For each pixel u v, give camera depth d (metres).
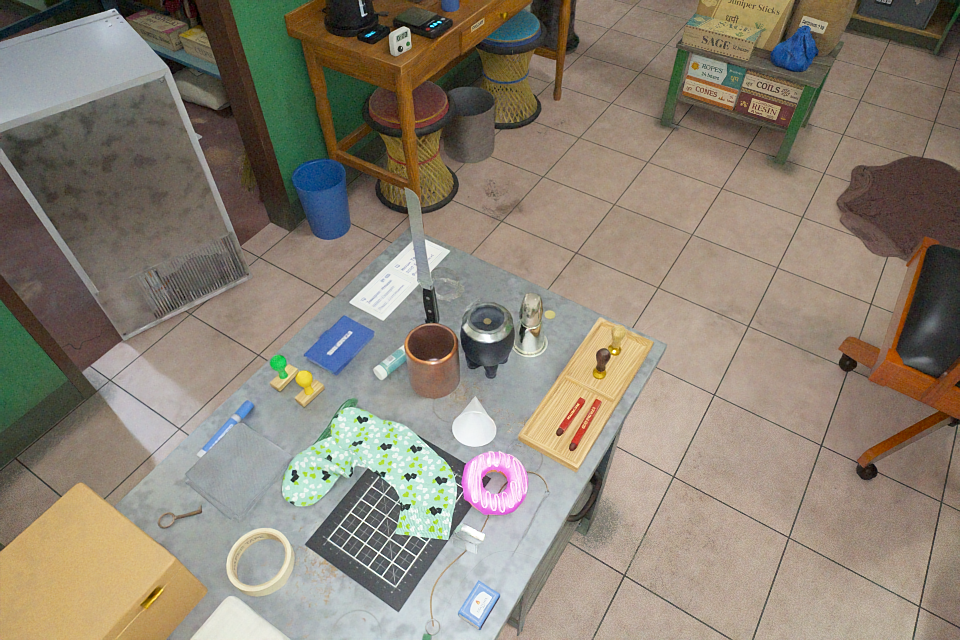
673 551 1.788
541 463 1.059
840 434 2.018
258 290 2.415
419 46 2.088
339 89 2.523
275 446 1.069
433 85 2.499
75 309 2.359
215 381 2.155
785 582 1.733
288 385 1.158
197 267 2.262
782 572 1.750
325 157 2.620
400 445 1.072
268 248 2.557
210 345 2.251
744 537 1.812
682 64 2.830
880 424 2.040
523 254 2.530
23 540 0.848
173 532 0.987
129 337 2.251
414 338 1.114
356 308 1.273
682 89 3.026
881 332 2.275
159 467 1.057
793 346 2.238
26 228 2.638
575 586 1.729
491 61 2.866
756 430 2.028
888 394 2.111
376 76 2.149
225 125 3.095
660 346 1.210
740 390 2.124
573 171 2.859
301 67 2.310
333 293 2.404
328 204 2.438
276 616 0.910
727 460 1.963
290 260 2.514
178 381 2.155
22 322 1.817
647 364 1.184
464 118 2.723
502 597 0.925
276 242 2.579
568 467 1.050
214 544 0.975
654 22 3.734
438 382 1.098
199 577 0.944
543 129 3.063
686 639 1.645
